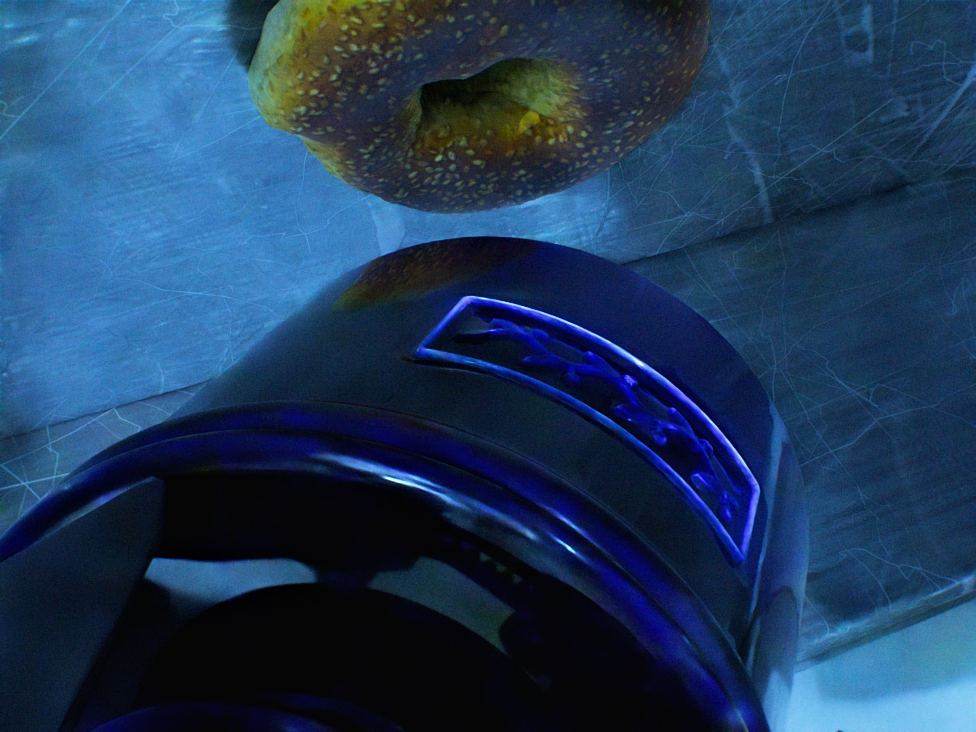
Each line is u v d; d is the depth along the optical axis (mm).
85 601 122
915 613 494
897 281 535
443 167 374
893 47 468
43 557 126
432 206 387
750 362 508
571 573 154
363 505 156
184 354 452
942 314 531
